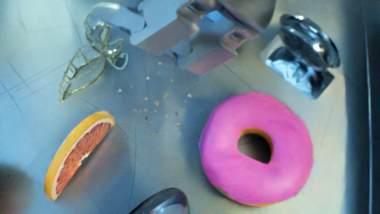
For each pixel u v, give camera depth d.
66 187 0.475
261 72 0.472
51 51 0.509
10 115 0.500
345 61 0.463
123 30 0.318
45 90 0.500
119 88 0.489
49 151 0.485
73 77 0.495
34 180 0.481
